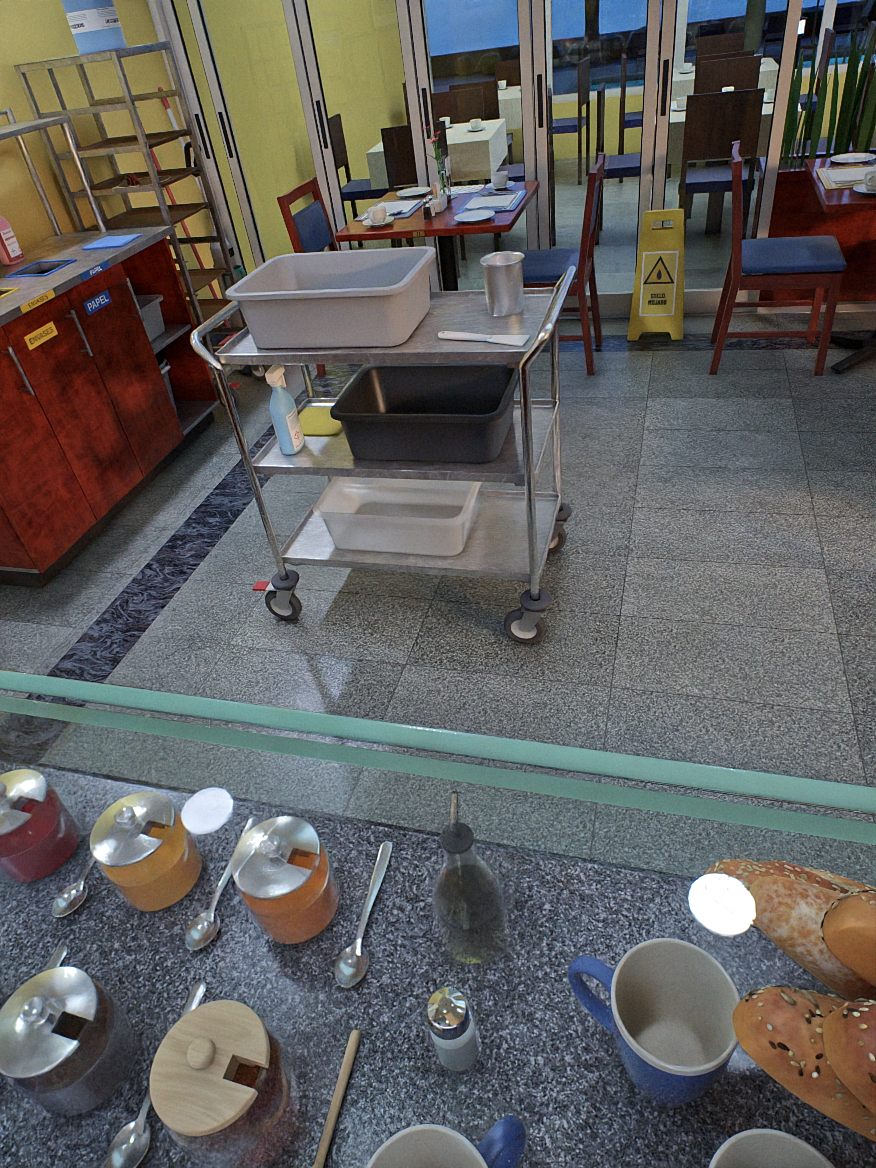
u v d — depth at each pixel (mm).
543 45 3473
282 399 2067
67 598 2696
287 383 4002
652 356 3705
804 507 2584
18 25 3075
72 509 2786
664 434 3091
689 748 1864
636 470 2901
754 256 3221
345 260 2026
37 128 2857
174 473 3352
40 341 2584
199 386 3637
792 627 2145
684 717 1941
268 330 1892
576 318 4224
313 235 3735
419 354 1750
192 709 210
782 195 3723
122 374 2986
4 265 2970
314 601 2508
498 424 1926
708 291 3958
